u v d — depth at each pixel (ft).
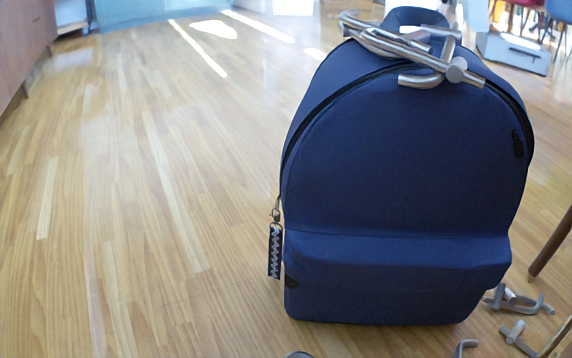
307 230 1.452
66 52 7.375
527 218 2.428
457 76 0.951
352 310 1.668
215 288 2.004
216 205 2.621
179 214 2.536
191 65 5.462
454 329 1.710
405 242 1.402
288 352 1.668
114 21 8.733
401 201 1.305
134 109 4.099
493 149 1.145
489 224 1.362
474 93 1.059
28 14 4.362
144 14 9.031
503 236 1.383
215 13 9.982
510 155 1.159
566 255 2.056
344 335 1.742
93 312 1.802
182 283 2.026
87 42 8.046
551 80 5.904
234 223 2.463
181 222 2.466
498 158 1.166
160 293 1.957
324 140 1.216
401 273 1.404
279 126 3.637
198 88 4.578
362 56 1.188
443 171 1.203
